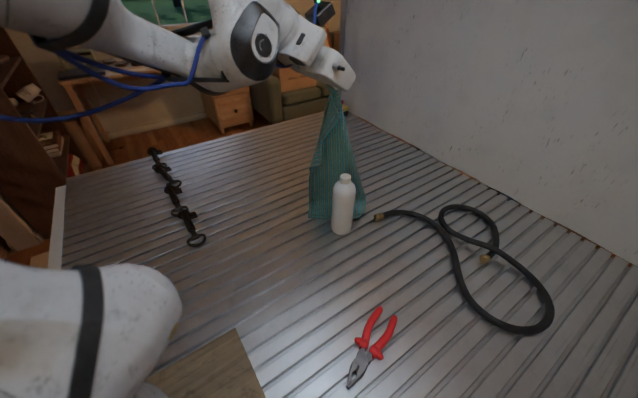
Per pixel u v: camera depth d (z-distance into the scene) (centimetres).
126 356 22.9
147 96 295.0
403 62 114.2
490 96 91.2
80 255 75.8
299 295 67.1
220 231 83.9
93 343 21.2
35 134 161.3
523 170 90.8
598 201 77.3
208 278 70.7
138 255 76.7
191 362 54.6
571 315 63.8
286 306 64.9
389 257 76.3
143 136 301.7
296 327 61.1
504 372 54.6
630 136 67.7
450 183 103.3
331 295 67.2
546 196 87.1
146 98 295.5
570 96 74.5
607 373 54.6
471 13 86.8
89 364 20.7
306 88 303.6
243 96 293.6
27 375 19.0
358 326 61.4
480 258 74.2
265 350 57.3
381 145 125.4
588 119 72.6
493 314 63.8
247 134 133.3
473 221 87.8
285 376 53.7
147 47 39.8
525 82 81.7
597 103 70.1
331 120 64.5
